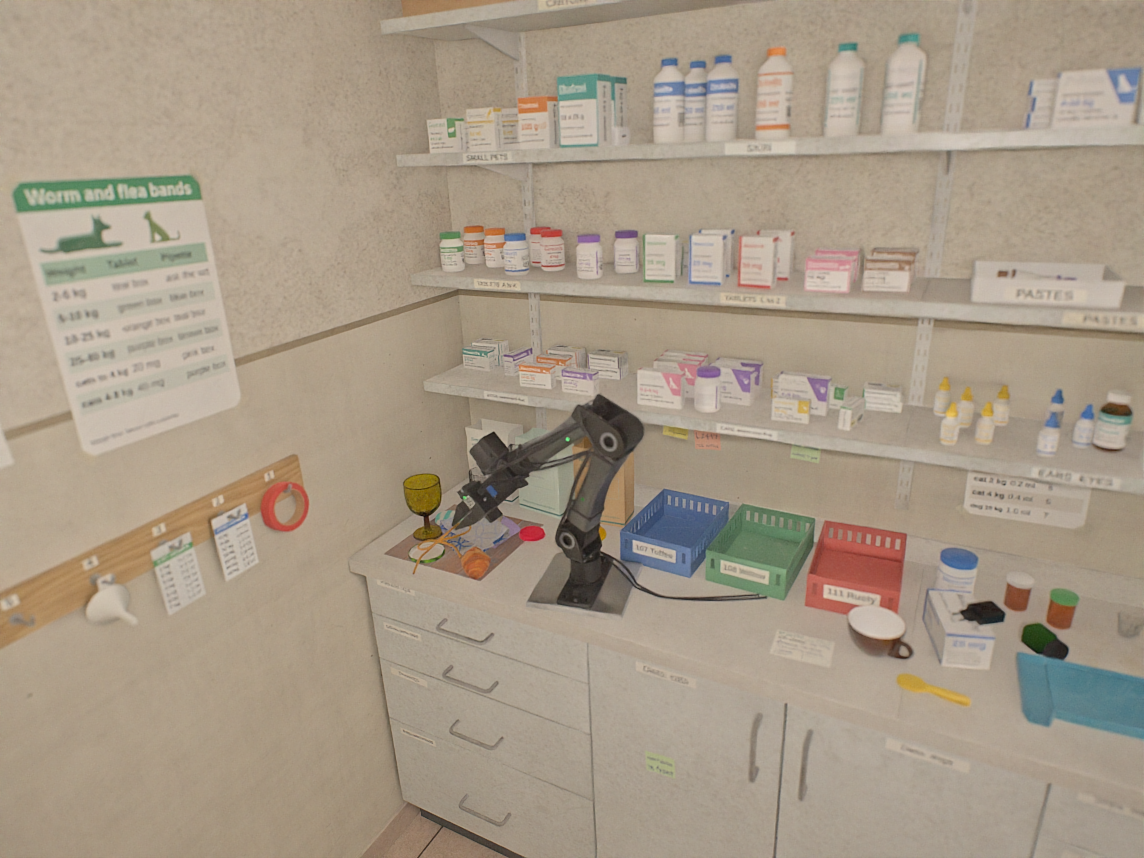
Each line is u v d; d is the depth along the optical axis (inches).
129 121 46.22
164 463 51.38
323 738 69.16
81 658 48.13
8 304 41.78
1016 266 51.64
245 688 60.28
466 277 64.66
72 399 45.45
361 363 66.88
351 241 63.85
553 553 67.77
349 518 68.23
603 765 63.13
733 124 54.49
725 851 59.70
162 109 47.94
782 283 56.05
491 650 65.00
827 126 50.85
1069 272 50.39
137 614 51.14
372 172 64.92
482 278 63.88
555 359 69.24
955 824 48.87
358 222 64.27
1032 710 47.12
